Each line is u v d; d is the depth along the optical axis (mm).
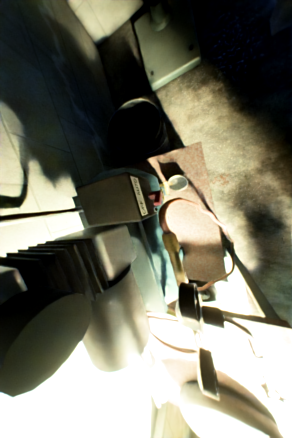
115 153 867
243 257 920
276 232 808
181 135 874
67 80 600
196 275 574
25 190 366
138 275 299
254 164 764
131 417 546
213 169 852
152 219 312
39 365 72
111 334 193
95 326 188
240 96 712
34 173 396
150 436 628
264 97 678
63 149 506
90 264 170
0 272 98
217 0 654
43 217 302
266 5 599
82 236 205
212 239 506
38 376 71
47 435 308
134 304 223
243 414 431
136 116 718
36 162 407
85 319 101
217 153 821
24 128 396
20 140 380
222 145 800
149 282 291
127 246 252
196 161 457
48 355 76
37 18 518
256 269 907
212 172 859
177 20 697
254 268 911
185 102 817
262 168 754
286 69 625
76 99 629
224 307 892
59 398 342
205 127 810
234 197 847
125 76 915
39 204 391
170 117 871
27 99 421
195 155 453
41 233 381
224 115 759
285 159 707
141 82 885
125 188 163
